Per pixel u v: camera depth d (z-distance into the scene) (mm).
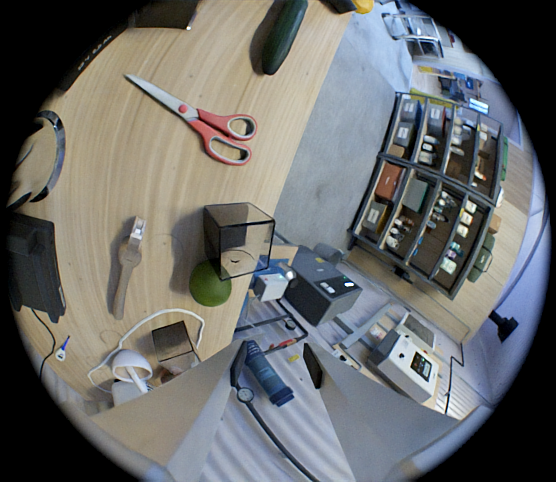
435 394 629
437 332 1491
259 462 309
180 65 122
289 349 941
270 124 236
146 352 294
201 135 186
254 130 219
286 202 1523
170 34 82
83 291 165
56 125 54
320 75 224
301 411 578
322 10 126
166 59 106
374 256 2361
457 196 1466
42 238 82
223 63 148
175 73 126
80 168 111
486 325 1566
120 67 76
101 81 71
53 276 106
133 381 243
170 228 229
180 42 99
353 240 2562
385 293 2093
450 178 1279
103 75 68
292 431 479
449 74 1958
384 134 1877
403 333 1188
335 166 1648
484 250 1037
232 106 192
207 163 217
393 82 1475
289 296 1354
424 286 1846
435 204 1641
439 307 1635
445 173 1460
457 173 1330
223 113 192
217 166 228
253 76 179
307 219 1785
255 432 442
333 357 62
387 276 2285
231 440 380
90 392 203
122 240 184
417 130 1796
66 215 117
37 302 80
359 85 1262
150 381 343
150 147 162
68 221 122
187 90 148
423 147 1567
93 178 130
